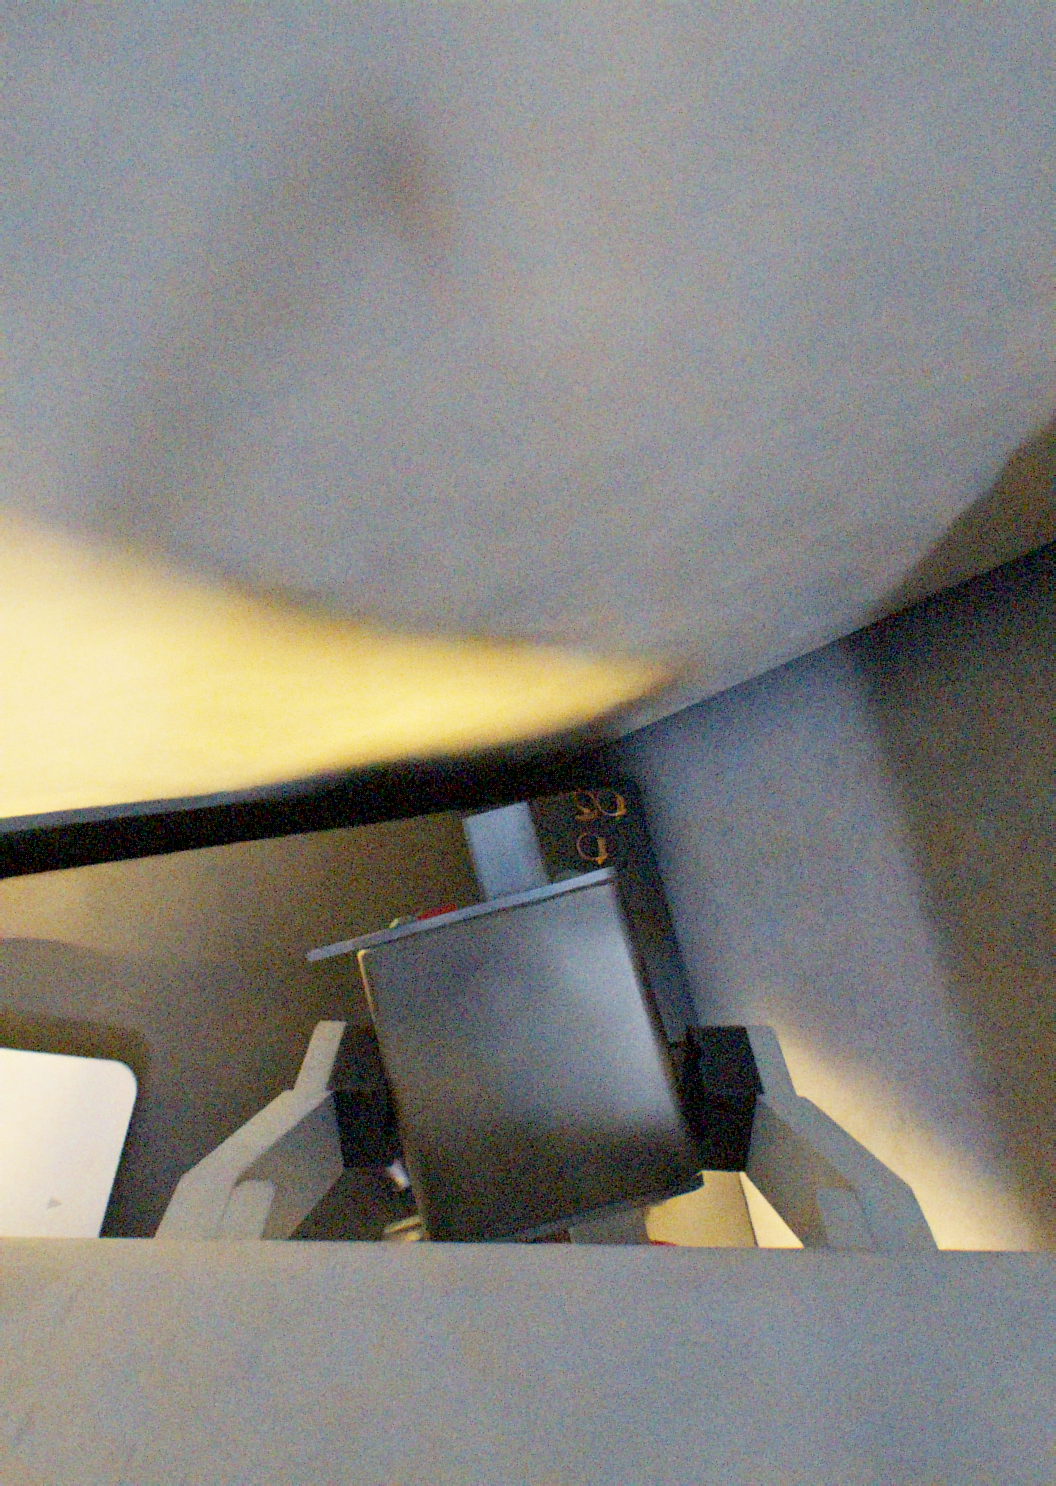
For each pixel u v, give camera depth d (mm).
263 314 125
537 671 358
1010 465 256
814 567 309
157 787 397
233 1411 83
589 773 640
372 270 121
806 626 395
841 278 149
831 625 405
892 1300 92
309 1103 128
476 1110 128
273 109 95
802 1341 88
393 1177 409
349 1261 97
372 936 133
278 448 158
